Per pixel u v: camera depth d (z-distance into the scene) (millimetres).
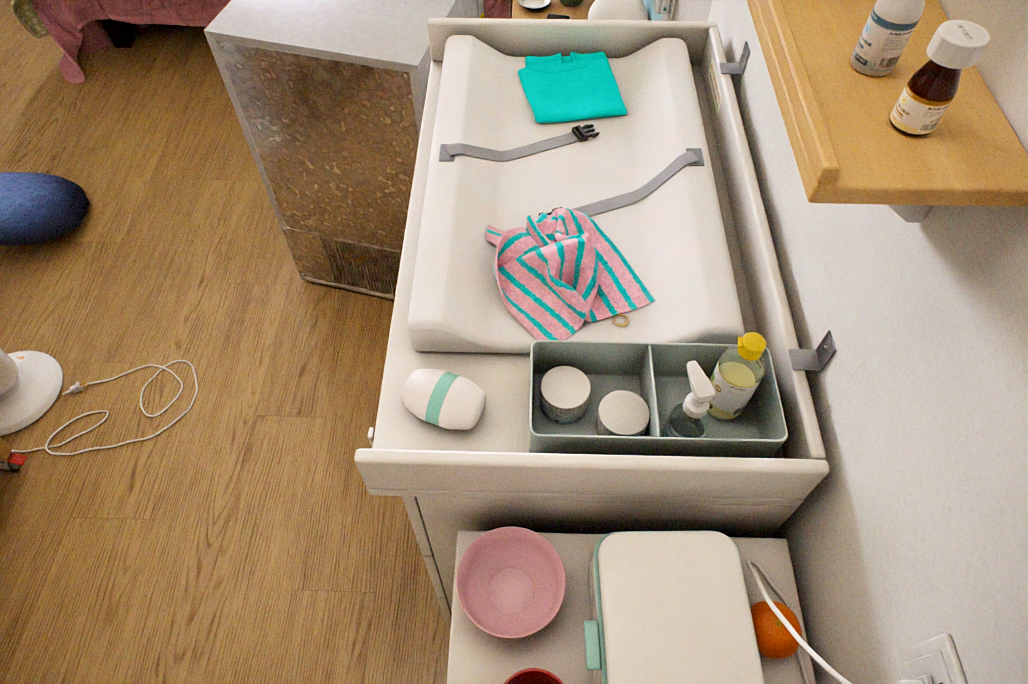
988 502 550
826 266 853
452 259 982
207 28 1476
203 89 2733
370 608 1619
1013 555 522
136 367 1999
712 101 1250
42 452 1849
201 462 1830
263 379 1975
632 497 857
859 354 765
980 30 470
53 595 1639
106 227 2313
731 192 1125
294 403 1930
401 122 1531
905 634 662
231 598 1633
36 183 2268
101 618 1609
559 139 1186
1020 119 525
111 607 1623
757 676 717
